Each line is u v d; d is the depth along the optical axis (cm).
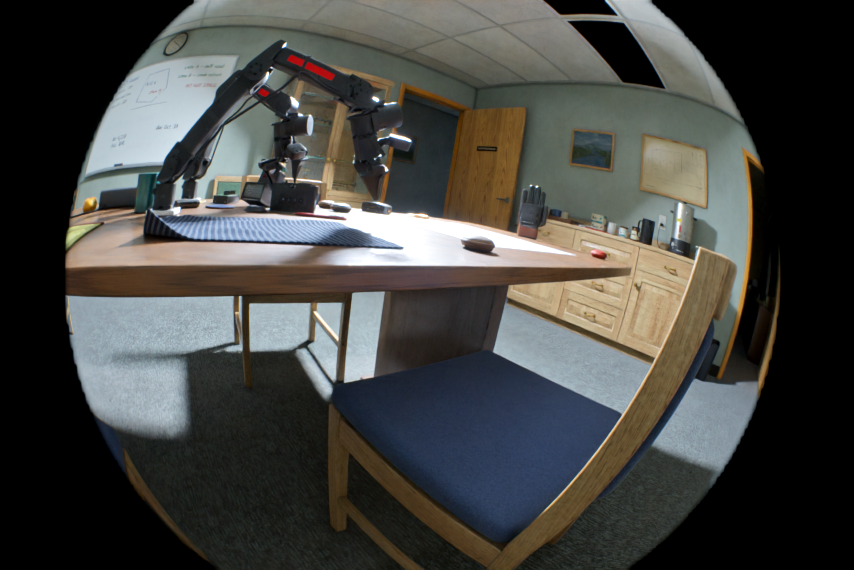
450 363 78.6
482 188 391.6
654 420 21.1
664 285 206.4
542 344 239.8
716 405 141.4
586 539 66.6
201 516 52.7
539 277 66.7
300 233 56.4
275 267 34.5
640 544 51.5
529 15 187.1
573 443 51.0
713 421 122.1
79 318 101.6
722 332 189.8
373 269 42.2
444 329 116.4
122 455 22.4
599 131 285.8
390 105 73.4
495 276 57.3
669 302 202.6
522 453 48.3
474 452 48.0
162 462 64.5
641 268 222.6
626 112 258.5
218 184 259.7
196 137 56.2
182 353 134.2
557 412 61.6
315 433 111.9
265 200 96.6
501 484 40.7
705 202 202.7
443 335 116.8
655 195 248.0
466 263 54.5
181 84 200.6
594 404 65.1
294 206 93.8
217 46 208.1
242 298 118.5
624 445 22.9
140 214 56.1
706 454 91.5
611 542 60.8
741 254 171.7
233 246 39.5
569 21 173.7
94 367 79.9
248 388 127.3
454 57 316.2
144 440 68.0
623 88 254.4
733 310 180.2
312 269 37.2
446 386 67.8
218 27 195.5
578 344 248.8
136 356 112.7
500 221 373.0
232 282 31.8
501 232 156.5
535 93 342.6
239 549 47.8
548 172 340.9
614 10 124.4
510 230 383.7
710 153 188.1
